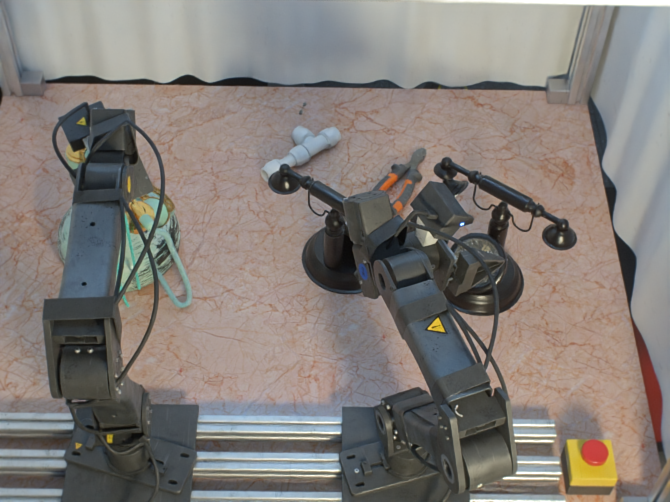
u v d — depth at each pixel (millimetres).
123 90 2215
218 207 2026
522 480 1684
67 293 1300
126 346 1832
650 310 1811
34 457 1672
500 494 1643
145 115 2172
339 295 1905
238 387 1786
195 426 1699
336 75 2229
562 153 2125
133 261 1782
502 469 1309
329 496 1636
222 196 2042
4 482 1675
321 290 1911
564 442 1733
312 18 2110
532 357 1831
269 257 1954
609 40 2092
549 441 1721
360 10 2090
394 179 2052
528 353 1836
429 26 2129
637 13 1947
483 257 1500
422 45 2157
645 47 1846
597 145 3237
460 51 2163
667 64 1747
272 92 2218
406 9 2081
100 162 1467
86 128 1550
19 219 2000
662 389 1788
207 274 1929
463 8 2078
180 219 2006
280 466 1665
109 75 2224
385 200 1447
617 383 1802
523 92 2229
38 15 2106
